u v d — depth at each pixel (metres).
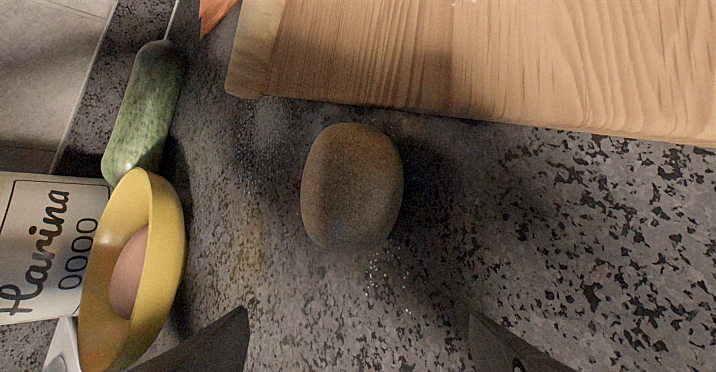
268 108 0.271
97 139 0.439
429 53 0.161
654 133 0.102
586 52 0.118
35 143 0.417
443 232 0.151
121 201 0.323
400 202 0.157
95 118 0.440
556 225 0.125
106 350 0.267
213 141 0.314
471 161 0.153
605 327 0.109
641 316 0.104
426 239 0.156
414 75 0.163
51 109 0.430
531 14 0.135
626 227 0.113
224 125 0.309
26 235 0.302
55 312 0.317
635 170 0.115
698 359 0.095
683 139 0.099
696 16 0.102
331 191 0.143
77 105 0.438
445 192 0.156
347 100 0.191
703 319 0.096
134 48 0.475
